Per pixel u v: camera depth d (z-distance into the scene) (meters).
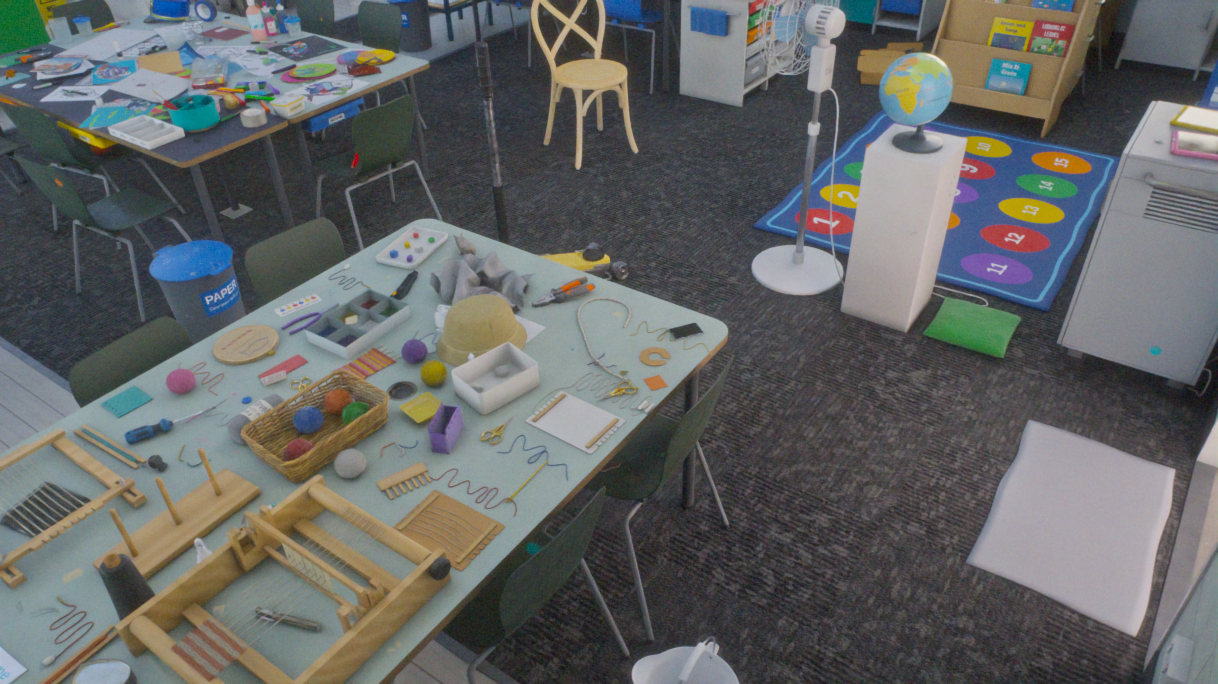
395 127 3.859
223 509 1.869
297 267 2.802
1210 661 1.637
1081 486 2.785
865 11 6.436
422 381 2.236
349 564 1.738
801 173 4.664
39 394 3.344
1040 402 3.118
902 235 3.272
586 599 2.498
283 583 1.732
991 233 4.077
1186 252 2.810
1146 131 2.889
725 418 3.103
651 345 2.328
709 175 4.681
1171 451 2.900
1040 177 4.520
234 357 2.326
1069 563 2.543
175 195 4.695
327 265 2.872
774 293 3.740
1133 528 2.640
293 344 2.386
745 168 4.736
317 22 5.302
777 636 2.380
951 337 3.368
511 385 2.133
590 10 6.139
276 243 2.740
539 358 2.298
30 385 3.391
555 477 1.943
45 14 7.033
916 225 3.218
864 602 2.459
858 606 2.449
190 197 4.669
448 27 6.632
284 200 4.007
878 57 5.749
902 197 3.195
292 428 2.094
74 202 3.443
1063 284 3.722
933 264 3.468
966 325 3.383
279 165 4.963
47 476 1.963
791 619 2.422
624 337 2.362
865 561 2.575
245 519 1.873
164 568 1.773
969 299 3.655
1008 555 2.573
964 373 3.263
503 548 1.785
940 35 5.060
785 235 4.130
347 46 4.612
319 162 4.050
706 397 2.075
